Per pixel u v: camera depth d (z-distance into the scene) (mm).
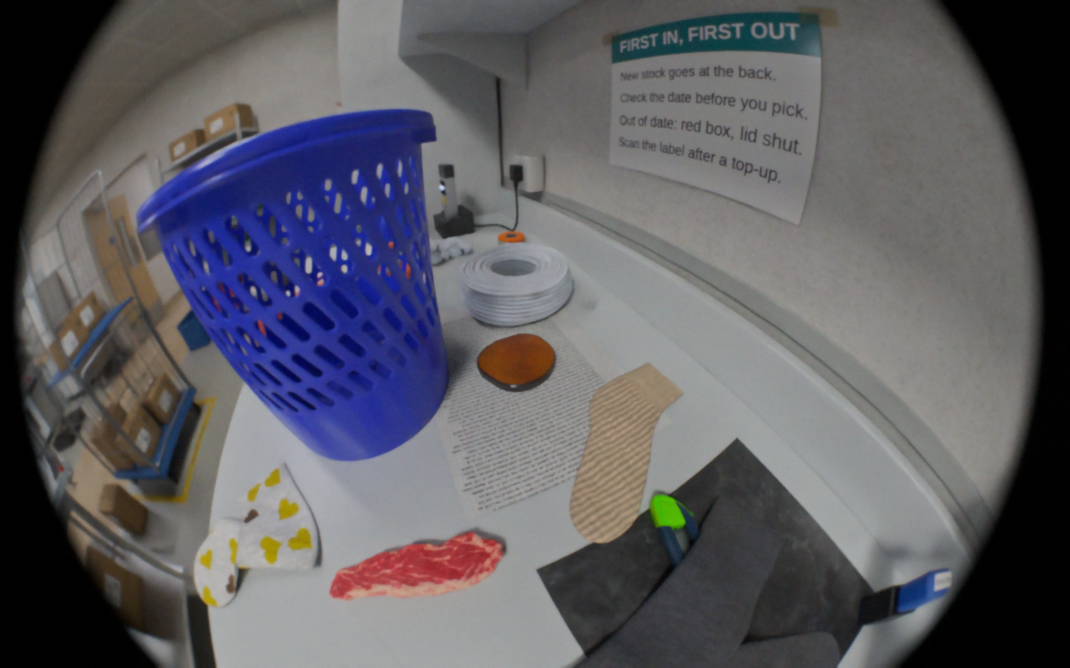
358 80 524
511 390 297
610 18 282
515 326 395
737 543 141
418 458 232
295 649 60
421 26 368
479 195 849
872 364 134
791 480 174
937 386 63
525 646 104
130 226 1260
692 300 312
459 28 412
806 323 200
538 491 209
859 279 141
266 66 1232
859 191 121
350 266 332
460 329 391
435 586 134
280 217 105
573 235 526
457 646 101
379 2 413
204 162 61
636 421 256
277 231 253
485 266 422
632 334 375
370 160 134
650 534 168
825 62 95
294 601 97
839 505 130
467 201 843
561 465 228
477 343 367
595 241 468
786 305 221
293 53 1304
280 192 100
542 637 110
